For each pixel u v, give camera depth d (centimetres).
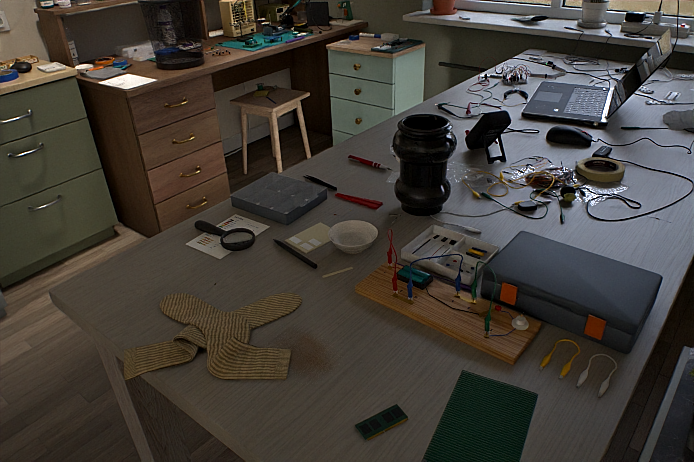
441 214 118.5
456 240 108.5
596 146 146.9
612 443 152.4
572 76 204.7
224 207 125.5
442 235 110.3
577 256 92.5
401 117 172.6
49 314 213.6
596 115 163.1
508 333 82.8
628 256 101.9
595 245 105.5
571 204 119.9
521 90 188.3
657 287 84.5
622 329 78.5
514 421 70.6
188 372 81.0
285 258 106.3
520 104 179.0
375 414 72.9
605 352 80.8
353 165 142.5
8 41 232.1
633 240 106.5
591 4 231.9
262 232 115.1
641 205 118.2
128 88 212.0
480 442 68.1
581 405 72.6
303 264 104.2
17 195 218.4
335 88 290.5
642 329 84.6
